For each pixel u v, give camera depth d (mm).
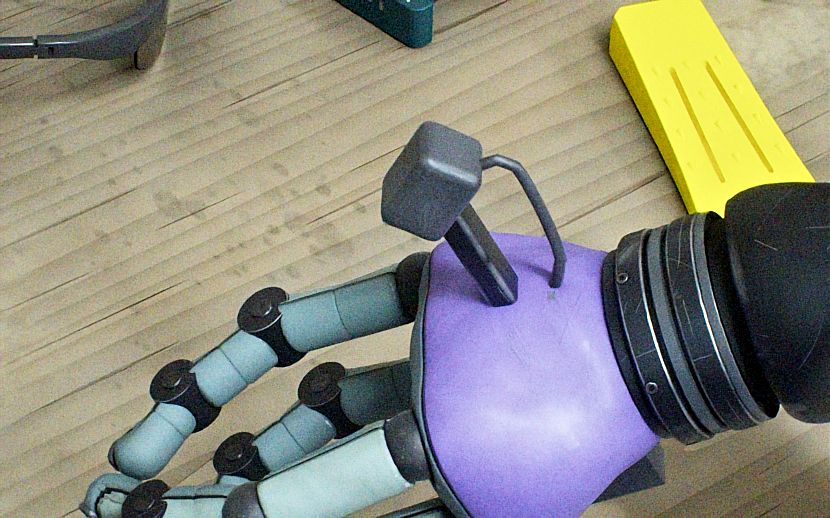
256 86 903
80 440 757
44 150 870
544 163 871
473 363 539
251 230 838
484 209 850
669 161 865
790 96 906
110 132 879
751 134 866
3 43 840
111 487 584
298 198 852
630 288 534
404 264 586
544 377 536
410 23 914
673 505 741
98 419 765
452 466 534
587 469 537
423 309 562
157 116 887
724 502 743
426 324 555
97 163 865
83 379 779
